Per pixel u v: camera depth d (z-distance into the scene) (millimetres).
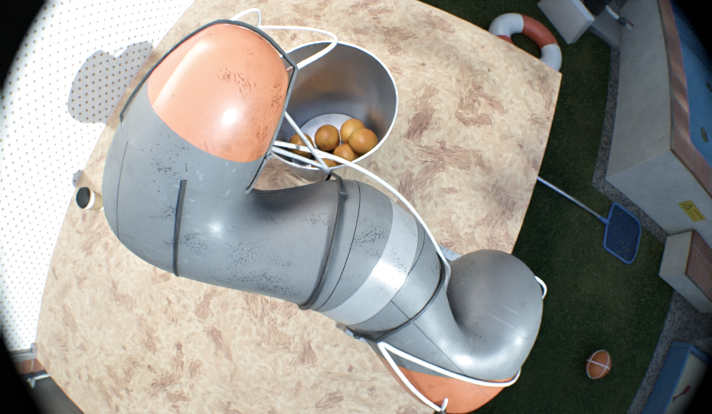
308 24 949
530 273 420
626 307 1686
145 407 739
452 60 936
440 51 940
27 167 598
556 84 938
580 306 1689
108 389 740
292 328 801
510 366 367
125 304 793
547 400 1589
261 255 272
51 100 604
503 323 366
